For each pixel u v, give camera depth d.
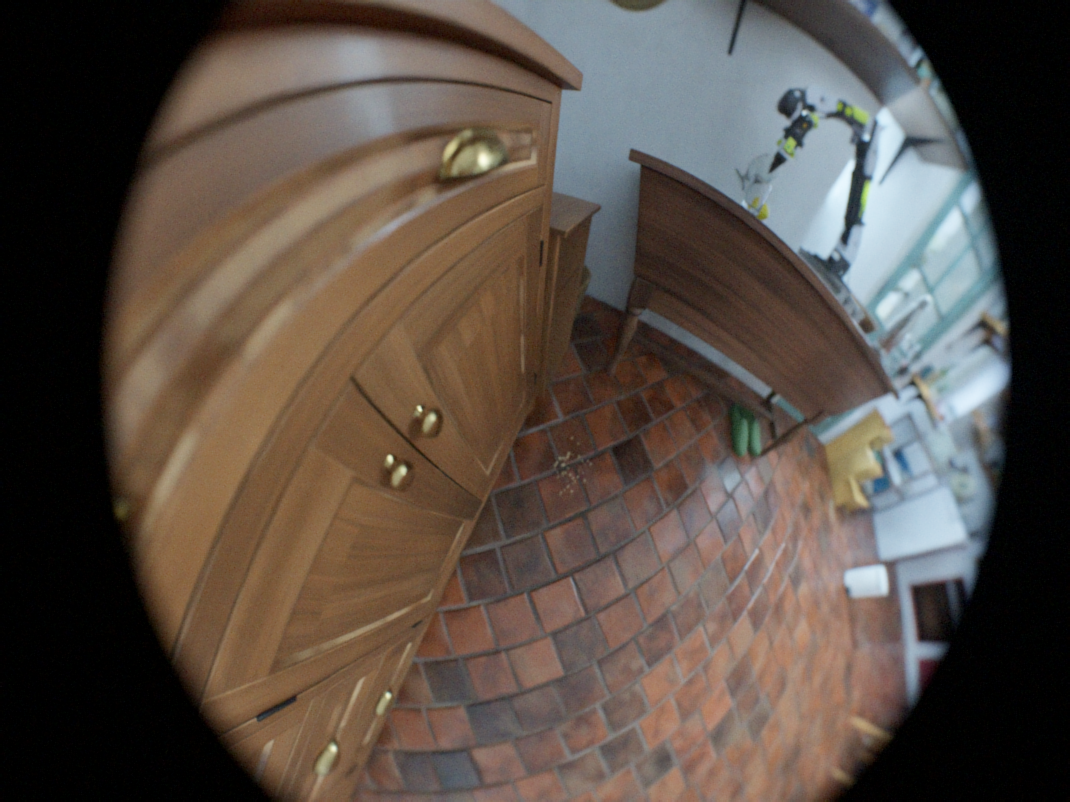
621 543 0.638
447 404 0.286
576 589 0.546
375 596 0.159
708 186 0.306
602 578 0.565
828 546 0.451
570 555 0.606
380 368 0.146
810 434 0.938
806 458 0.821
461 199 0.166
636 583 0.554
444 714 0.220
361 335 0.118
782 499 0.688
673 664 0.360
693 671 0.327
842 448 0.669
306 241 0.056
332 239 0.074
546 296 0.562
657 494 0.737
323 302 0.079
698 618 0.449
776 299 0.380
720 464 0.807
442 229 0.162
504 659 0.382
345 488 0.121
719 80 0.296
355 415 0.127
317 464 0.091
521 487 0.716
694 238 0.433
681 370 1.097
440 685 0.281
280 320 0.053
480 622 0.443
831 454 0.770
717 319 0.565
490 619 0.456
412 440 0.214
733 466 0.801
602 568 0.585
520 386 0.607
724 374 1.128
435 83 0.074
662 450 0.838
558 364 0.967
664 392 0.998
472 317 0.279
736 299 0.474
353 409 0.124
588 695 0.321
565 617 0.486
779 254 0.301
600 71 0.465
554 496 0.714
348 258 0.088
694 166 0.591
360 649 0.112
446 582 0.426
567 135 0.728
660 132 0.564
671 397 0.989
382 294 0.126
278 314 0.052
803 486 0.710
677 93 0.415
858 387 0.271
